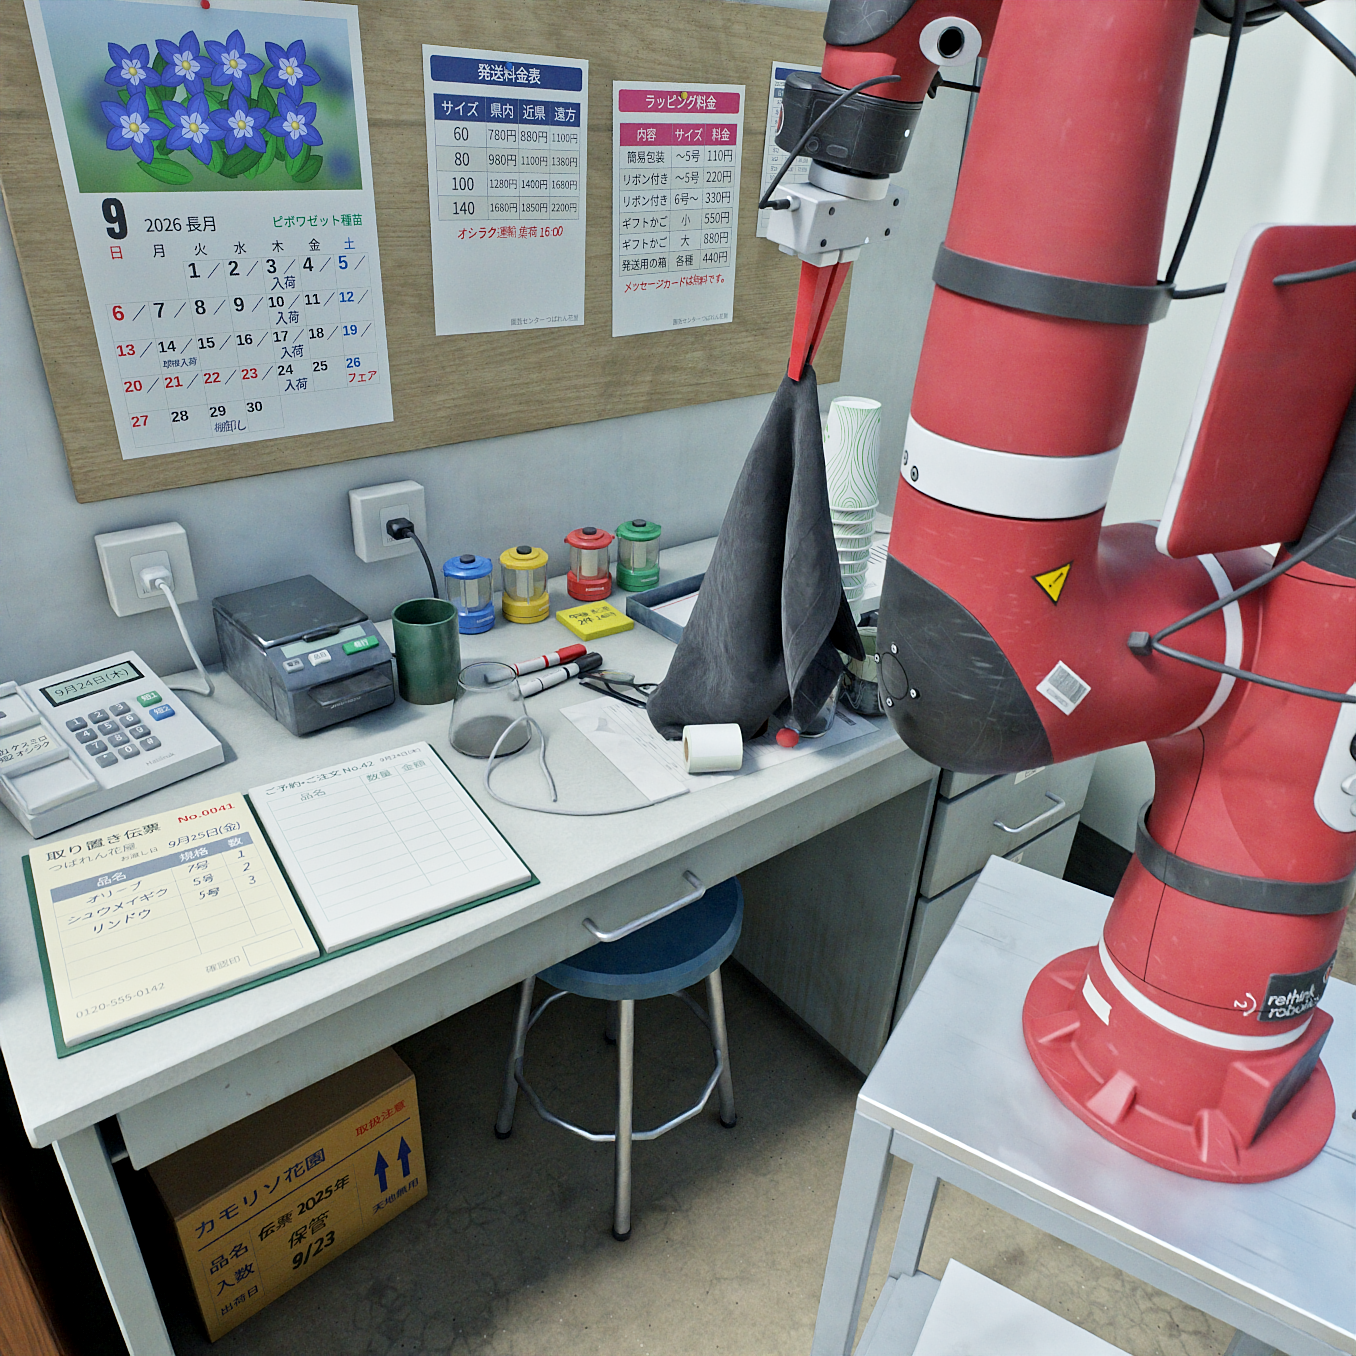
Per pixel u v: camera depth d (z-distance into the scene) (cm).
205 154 103.0
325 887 90.3
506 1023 172.2
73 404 104.7
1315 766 59.7
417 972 86.7
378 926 86.5
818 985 164.5
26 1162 138.4
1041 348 47.4
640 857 98.6
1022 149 44.7
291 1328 128.9
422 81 112.7
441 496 136.3
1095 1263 140.7
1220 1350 131.5
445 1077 162.4
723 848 108.3
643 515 158.8
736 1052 169.1
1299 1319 61.3
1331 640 57.0
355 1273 135.2
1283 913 63.4
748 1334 130.7
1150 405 157.5
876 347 175.4
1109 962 72.5
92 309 102.4
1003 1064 75.8
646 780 108.3
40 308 99.8
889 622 58.5
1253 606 60.6
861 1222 78.1
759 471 100.9
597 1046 168.9
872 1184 75.8
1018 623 53.9
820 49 142.4
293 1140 124.4
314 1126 126.2
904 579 56.2
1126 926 70.5
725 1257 139.2
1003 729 57.0
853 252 90.6
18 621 111.2
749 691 108.0
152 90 98.2
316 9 103.8
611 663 130.1
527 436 140.6
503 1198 145.2
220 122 102.7
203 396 111.9
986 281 47.3
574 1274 136.3
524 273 128.9
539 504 146.3
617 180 131.5
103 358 104.7
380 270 118.1
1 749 100.2
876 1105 72.4
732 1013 176.2
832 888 155.1
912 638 56.9
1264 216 138.2
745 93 138.0
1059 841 162.1
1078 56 42.2
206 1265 121.2
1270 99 134.2
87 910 86.6
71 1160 76.9
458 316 125.9
